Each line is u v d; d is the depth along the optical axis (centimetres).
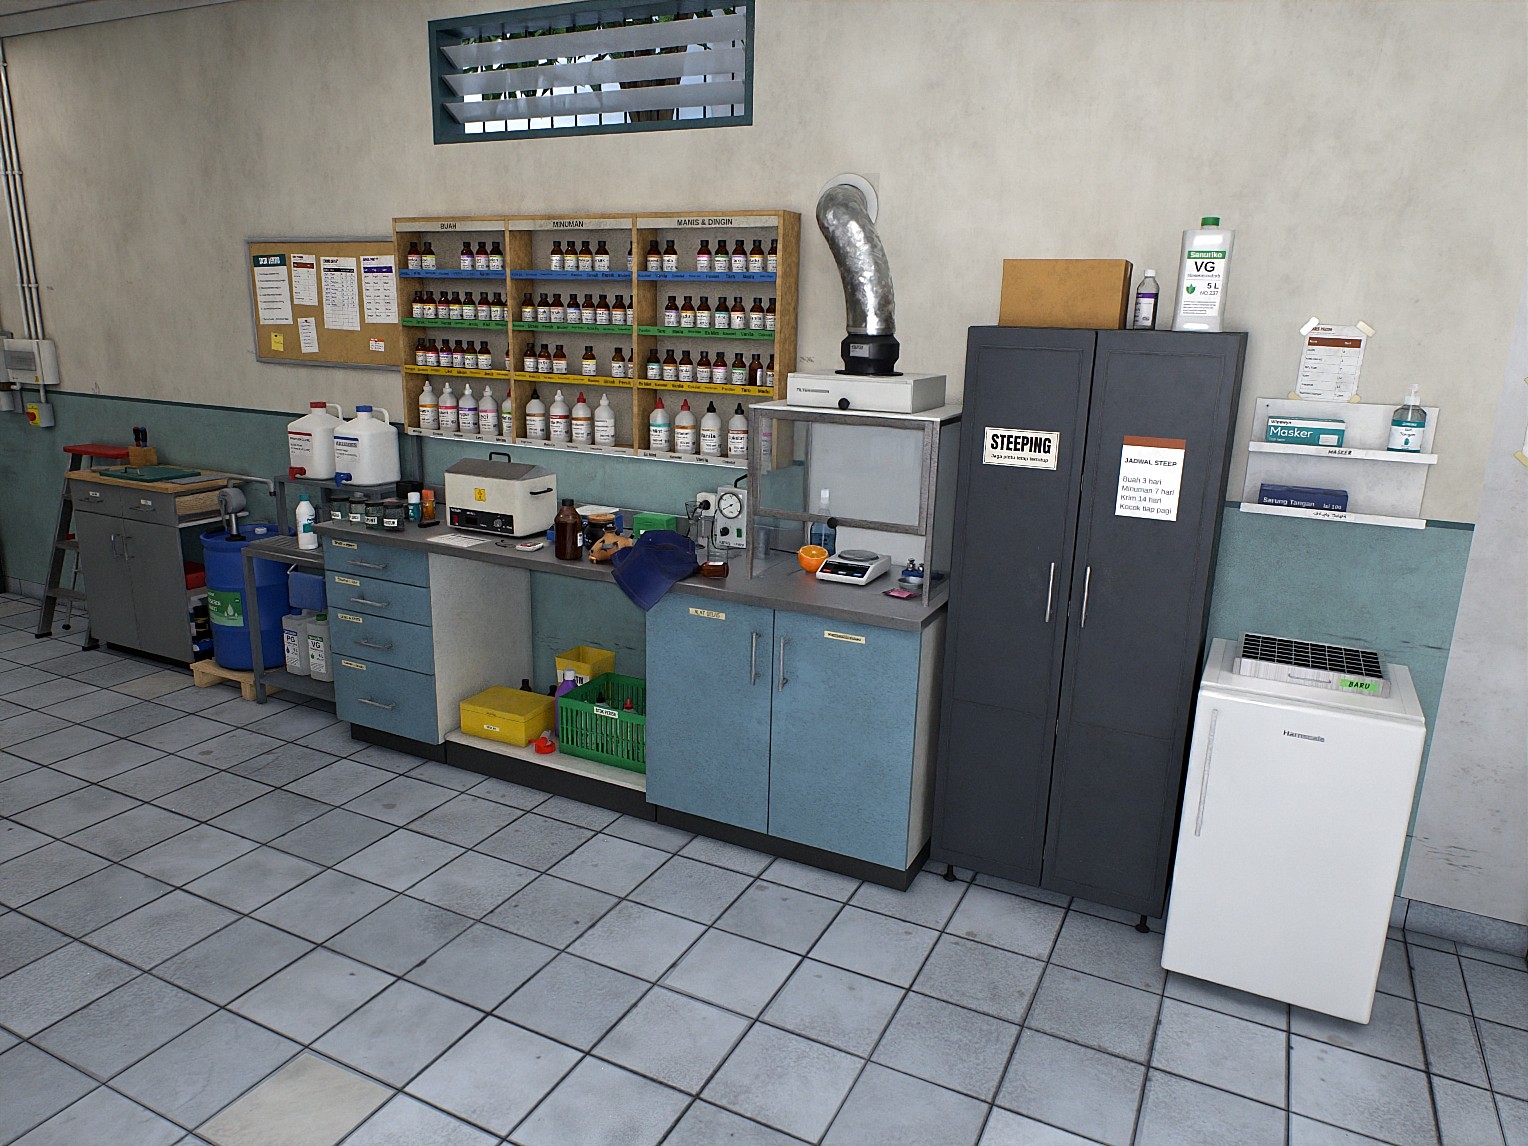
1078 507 279.9
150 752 404.3
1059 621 288.3
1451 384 273.5
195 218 474.7
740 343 363.0
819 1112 231.4
